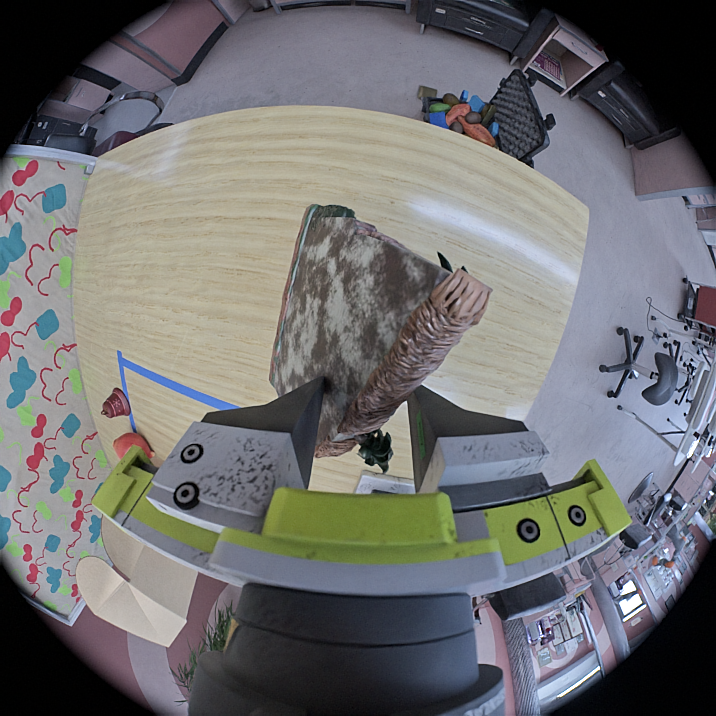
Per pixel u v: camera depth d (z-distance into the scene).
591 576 1.076
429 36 0.454
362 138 0.185
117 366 0.317
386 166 0.195
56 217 0.162
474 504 0.054
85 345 0.317
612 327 0.929
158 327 0.280
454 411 0.084
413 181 0.198
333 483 0.332
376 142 0.186
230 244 0.236
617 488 1.359
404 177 0.198
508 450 0.059
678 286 0.650
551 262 0.204
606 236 0.763
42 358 0.220
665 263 0.649
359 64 0.623
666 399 0.558
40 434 0.209
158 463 0.366
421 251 0.222
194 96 0.687
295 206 0.218
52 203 0.136
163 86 0.579
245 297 0.255
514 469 0.058
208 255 0.242
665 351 0.859
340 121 0.179
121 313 0.280
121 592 0.116
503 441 0.062
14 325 0.132
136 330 0.286
